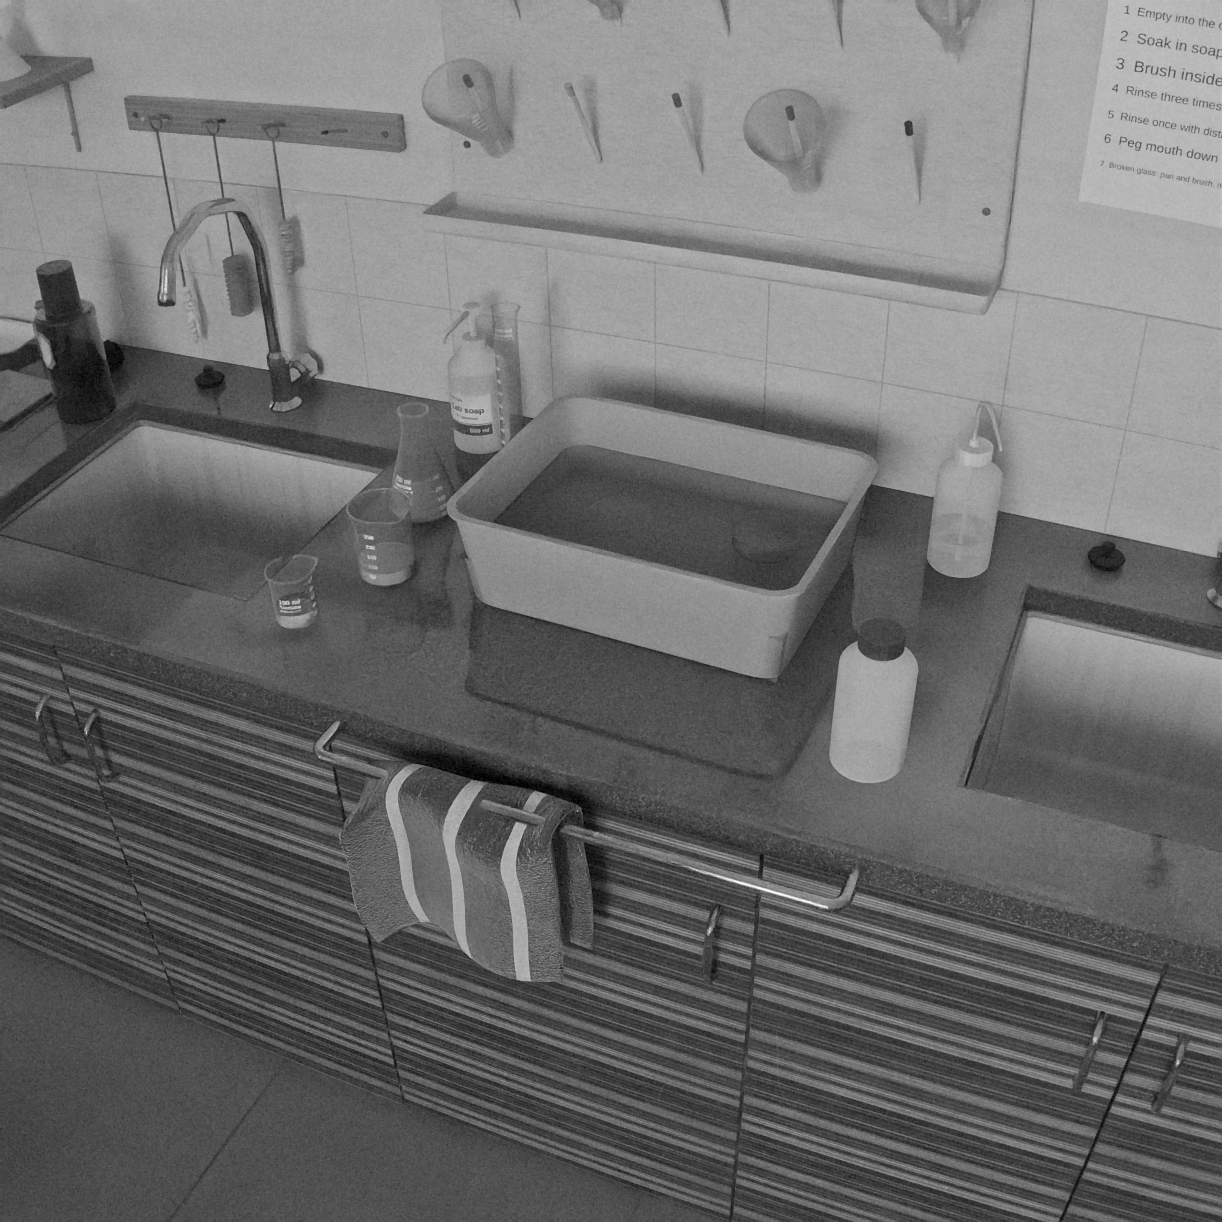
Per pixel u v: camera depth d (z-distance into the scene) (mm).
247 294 2010
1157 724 1664
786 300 1717
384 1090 2006
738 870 1417
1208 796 1685
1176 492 1645
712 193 1654
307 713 1519
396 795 1408
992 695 1480
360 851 1457
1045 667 1687
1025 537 1716
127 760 1771
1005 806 1347
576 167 1706
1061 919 1247
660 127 1631
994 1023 1396
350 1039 1956
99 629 1615
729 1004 1552
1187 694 1623
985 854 1297
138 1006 2249
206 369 2082
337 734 1486
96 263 2149
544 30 1615
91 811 1887
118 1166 2004
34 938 2215
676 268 1754
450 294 1916
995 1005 1380
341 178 1885
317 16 1750
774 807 1358
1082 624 1625
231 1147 2034
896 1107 1542
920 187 1545
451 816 1388
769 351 1769
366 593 1657
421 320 1961
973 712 1459
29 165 2092
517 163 1736
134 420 2081
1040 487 1720
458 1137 2047
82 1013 2236
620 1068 1717
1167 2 1336
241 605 1645
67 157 2057
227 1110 2087
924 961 1384
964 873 1279
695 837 1414
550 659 1549
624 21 1569
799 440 1658
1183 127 1404
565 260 1812
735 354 1791
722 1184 1787
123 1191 1970
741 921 1461
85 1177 1987
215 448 2057
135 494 2123
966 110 1471
